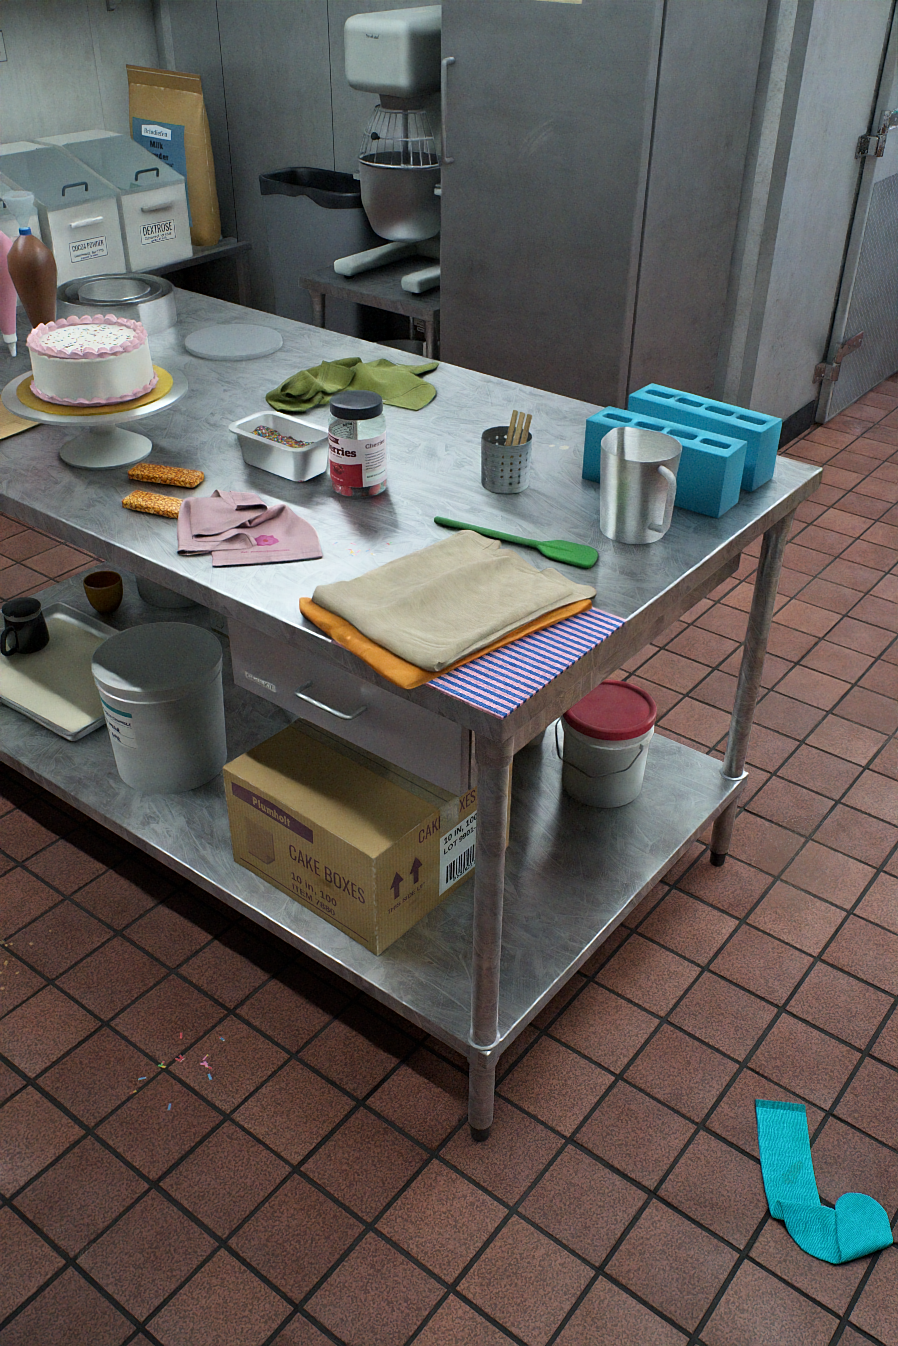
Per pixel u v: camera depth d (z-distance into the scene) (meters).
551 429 2.194
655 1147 1.994
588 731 2.233
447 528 1.864
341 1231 1.866
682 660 3.212
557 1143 1.997
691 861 2.565
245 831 2.120
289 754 2.104
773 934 2.393
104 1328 1.742
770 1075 2.115
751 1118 2.042
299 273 4.614
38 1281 1.798
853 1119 2.044
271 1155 1.972
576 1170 1.957
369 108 4.454
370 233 4.450
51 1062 2.120
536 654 1.562
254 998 2.242
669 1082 2.099
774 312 3.923
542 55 3.240
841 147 3.880
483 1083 1.905
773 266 3.789
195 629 2.382
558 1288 1.796
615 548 1.816
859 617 3.408
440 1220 1.882
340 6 4.340
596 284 3.442
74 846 2.580
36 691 2.620
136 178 4.494
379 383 2.315
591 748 2.251
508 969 1.991
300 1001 2.237
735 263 3.849
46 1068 2.113
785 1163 1.969
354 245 4.431
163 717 2.245
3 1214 1.885
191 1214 1.890
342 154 4.624
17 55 4.523
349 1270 1.815
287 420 2.051
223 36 4.730
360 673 1.581
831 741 2.923
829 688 3.111
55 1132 2.005
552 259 3.495
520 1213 1.897
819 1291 1.799
